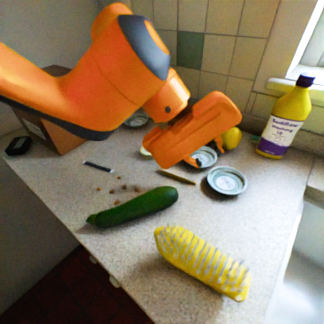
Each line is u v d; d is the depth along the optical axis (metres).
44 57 0.653
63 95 0.226
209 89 0.632
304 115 0.422
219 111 0.341
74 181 0.481
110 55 0.200
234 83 0.569
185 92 0.321
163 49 0.228
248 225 0.378
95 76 0.213
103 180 0.481
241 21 0.472
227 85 0.586
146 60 0.201
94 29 0.263
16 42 0.579
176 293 0.296
